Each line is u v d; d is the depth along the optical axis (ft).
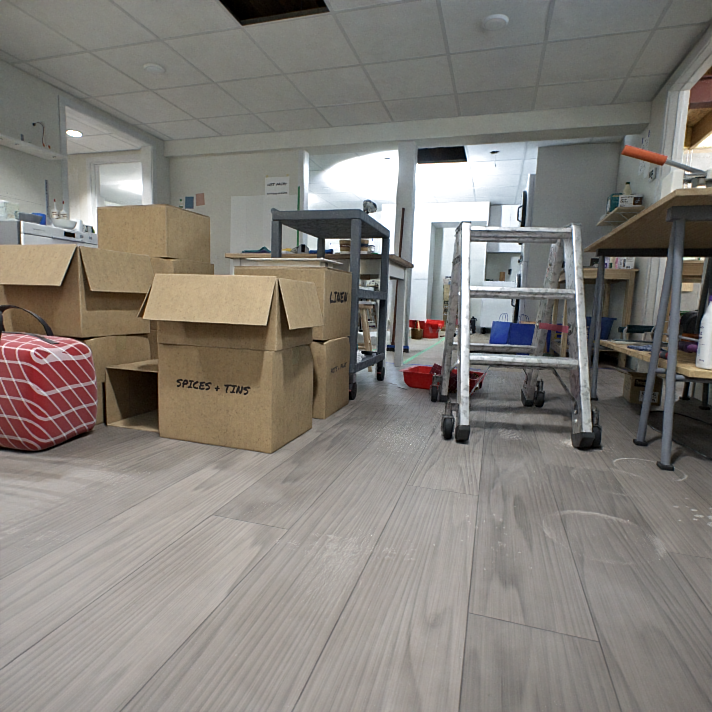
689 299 17.831
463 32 9.332
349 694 1.779
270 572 2.555
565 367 5.133
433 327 20.867
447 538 2.994
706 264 8.116
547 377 10.145
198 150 16.147
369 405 6.779
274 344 4.401
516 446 5.029
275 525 3.087
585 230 15.637
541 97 12.087
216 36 9.783
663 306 4.812
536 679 1.882
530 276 16.305
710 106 12.159
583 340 5.095
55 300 5.095
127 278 5.429
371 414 6.239
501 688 1.832
